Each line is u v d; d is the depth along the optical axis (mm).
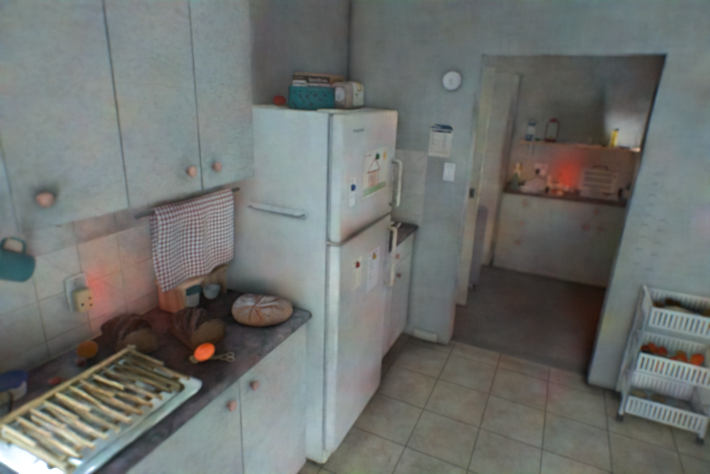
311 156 1780
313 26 2626
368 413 2612
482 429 2524
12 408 1286
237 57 1633
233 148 1694
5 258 1122
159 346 1608
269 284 2058
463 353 3249
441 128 2942
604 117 4448
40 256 1430
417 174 3098
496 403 2739
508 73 4277
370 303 2288
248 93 1720
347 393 2202
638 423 2622
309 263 1926
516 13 2584
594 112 4473
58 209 1137
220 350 1597
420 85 2928
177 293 1801
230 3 1558
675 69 2342
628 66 4256
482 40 2698
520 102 4738
